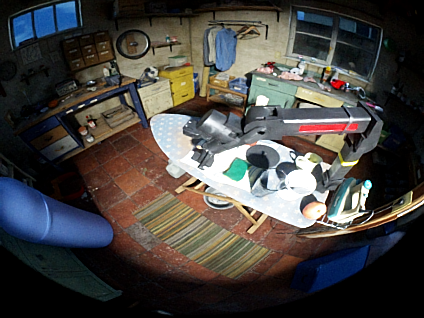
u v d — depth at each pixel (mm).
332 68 1351
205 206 1083
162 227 884
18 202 224
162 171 1432
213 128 294
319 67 1468
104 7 1168
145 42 1924
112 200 1082
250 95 1814
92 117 1899
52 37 962
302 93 1355
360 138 200
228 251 661
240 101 2404
